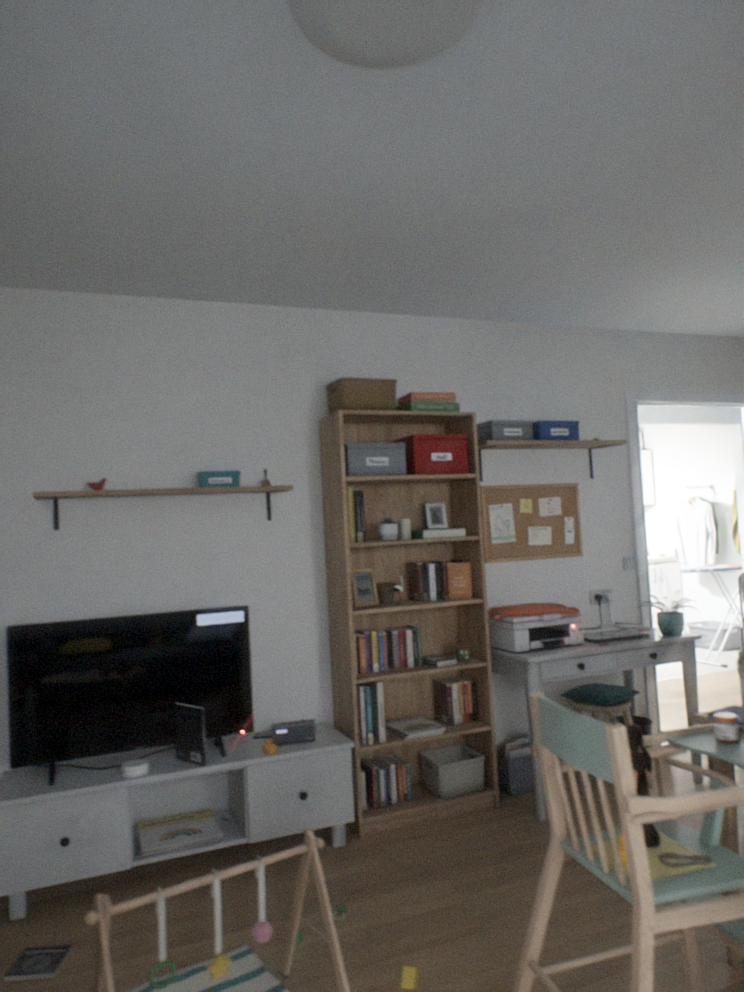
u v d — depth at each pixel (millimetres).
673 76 1864
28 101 1826
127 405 3268
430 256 3015
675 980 2127
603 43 1720
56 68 1706
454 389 3898
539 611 3533
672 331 4461
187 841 2899
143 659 3006
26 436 3105
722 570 6436
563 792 1774
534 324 4120
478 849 3053
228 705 3122
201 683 3086
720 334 4600
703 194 2564
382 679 3306
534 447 3981
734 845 2180
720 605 7497
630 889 1574
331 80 1806
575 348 4215
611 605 4186
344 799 3104
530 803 3522
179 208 2459
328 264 3045
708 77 1876
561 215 2678
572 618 3556
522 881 2762
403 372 3792
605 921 2458
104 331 3253
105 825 2750
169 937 2501
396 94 1878
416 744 3644
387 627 3628
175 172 2217
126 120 1931
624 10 1611
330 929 2018
